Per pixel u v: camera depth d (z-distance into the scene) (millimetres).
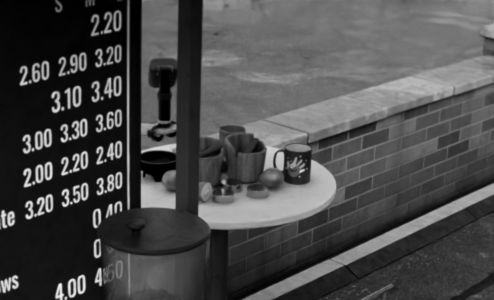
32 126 1771
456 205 5943
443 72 5980
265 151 3294
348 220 5421
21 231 1825
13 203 1793
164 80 2507
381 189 5556
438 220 5745
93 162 1897
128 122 1929
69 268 1935
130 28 1860
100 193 1934
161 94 2518
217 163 3242
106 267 2004
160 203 3150
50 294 1920
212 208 3129
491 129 6229
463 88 5799
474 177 6250
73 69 1796
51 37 1739
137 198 2007
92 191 1918
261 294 4898
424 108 5622
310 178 3373
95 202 1932
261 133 4885
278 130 4932
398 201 5713
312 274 5100
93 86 1841
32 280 1878
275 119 5070
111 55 1848
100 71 1841
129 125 1933
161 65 2503
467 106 5945
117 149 1930
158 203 3149
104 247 1984
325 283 5067
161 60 2534
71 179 1872
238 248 4847
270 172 3252
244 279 4949
